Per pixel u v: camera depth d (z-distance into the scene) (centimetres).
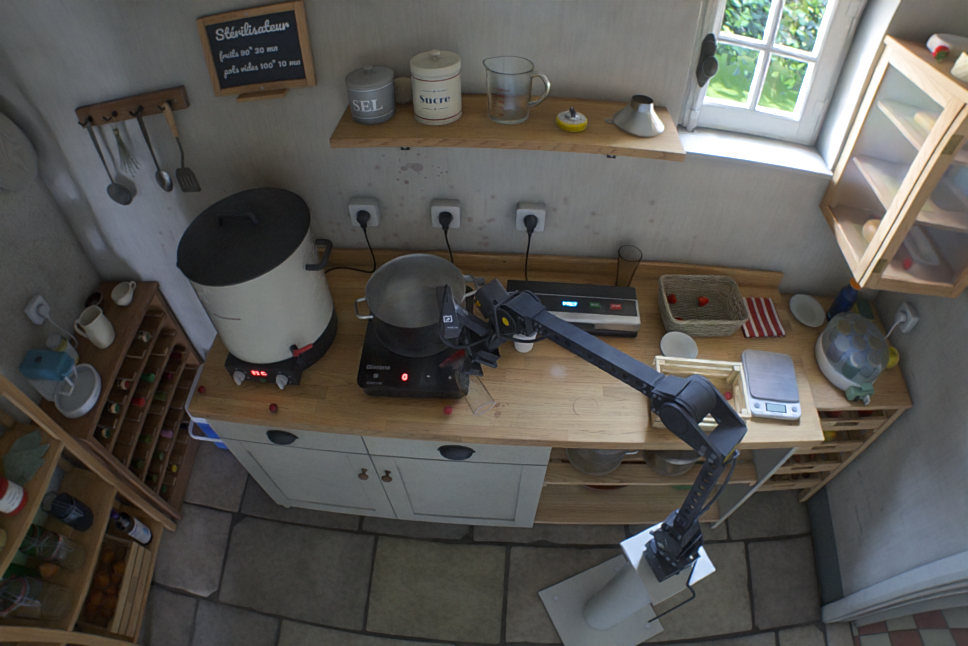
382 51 116.4
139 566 167.9
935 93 84.3
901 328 147.6
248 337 127.3
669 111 124.4
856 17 102.1
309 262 127.2
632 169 139.6
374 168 144.3
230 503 208.1
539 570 194.7
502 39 113.2
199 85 121.3
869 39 101.7
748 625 174.8
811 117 128.8
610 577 190.9
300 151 139.9
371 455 153.1
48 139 130.4
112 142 133.7
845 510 174.9
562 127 113.0
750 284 167.5
